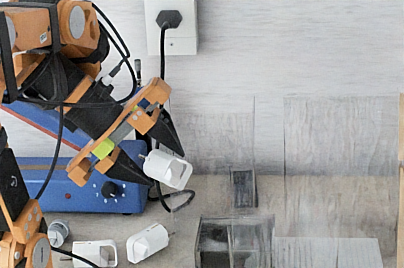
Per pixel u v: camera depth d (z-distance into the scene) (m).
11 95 0.760
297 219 1.158
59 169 1.205
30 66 0.901
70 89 0.922
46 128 1.173
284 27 1.217
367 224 1.135
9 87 0.756
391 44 1.209
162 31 1.125
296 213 1.174
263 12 1.211
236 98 1.271
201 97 1.277
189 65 1.258
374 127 1.266
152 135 0.953
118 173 0.982
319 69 1.237
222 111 1.283
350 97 1.250
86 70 0.962
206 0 1.213
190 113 1.290
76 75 0.929
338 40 1.216
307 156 1.298
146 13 1.194
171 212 1.180
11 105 1.163
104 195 1.159
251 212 1.183
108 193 1.157
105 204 1.181
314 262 1.050
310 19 1.208
